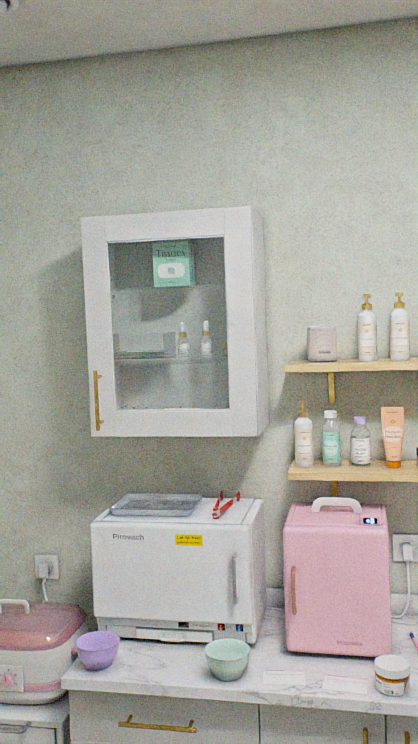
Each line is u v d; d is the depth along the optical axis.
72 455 2.316
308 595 1.862
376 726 1.711
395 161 2.036
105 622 2.012
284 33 2.071
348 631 1.848
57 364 2.300
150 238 1.954
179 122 2.154
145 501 2.178
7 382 2.342
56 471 2.332
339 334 2.108
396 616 2.099
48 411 2.320
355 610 1.840
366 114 2.042
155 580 1.947
